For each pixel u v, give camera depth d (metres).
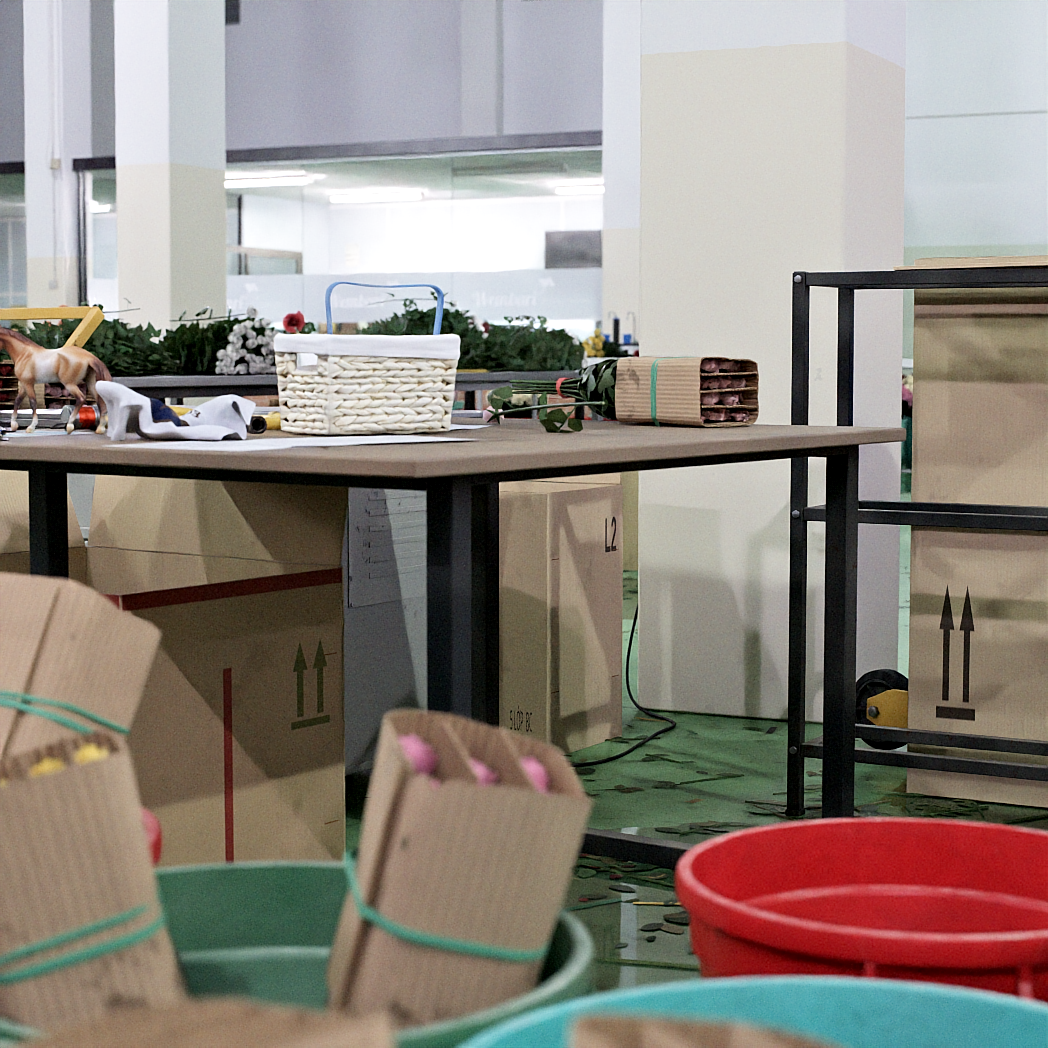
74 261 21.747
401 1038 1.177
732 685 5.001
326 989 1.570
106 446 2.644
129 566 3.577
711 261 4.950
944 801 4.071
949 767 3.787
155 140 13.014
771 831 1.875
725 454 2.874
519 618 4.498
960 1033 1.255
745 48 4.875
